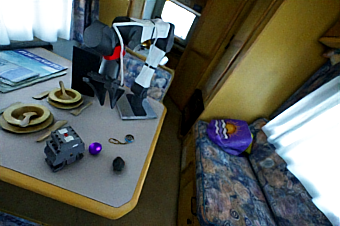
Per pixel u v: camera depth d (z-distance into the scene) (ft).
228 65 4.454
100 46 1.087
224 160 3.655
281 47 3.584
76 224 2.668
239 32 4.923
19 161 1.243
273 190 3.056
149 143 2.052
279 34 3.447
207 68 6.432
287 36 3.444
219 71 5.138
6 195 2.587
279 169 3.193
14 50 2.413
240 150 3.942
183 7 8.539
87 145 1.627
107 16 3.813
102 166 1.510
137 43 1.420
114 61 1.302
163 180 4.142
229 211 2.556
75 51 1.862
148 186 3.816
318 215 2.301
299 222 2.439
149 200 3.545
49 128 1.575
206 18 6.467
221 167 3.419
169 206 3.632
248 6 5.058
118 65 1.343
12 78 1.882
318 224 2.247
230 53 4.861
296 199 2.649
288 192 2.813
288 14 3.224
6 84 1.806
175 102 8.338
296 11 3.176
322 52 3.508
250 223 2.539
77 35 3.288
